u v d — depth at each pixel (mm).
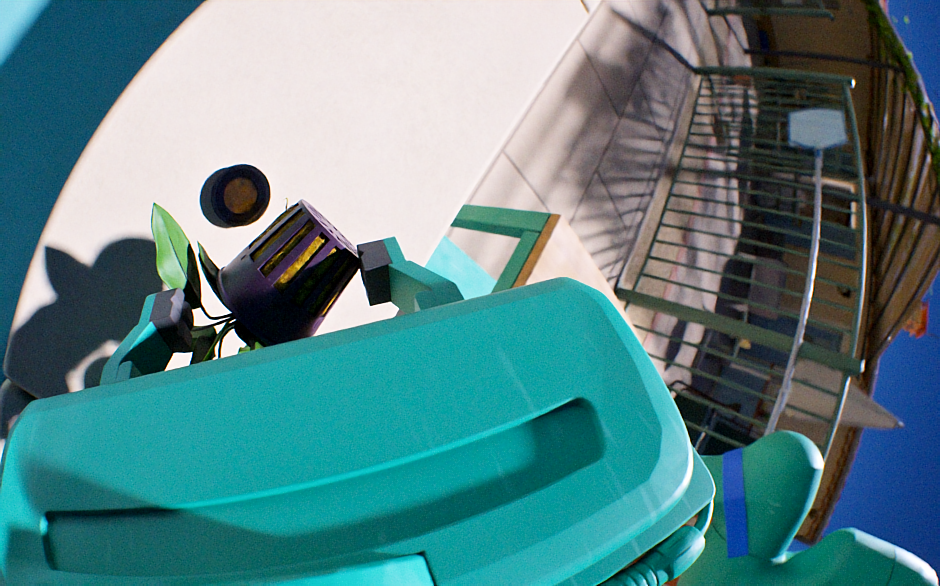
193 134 160
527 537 57
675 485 65
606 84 1235
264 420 70
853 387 1948
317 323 139
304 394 76
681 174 1909
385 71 223
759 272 3405
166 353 104
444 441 72
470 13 248
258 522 56
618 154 1378
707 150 2233
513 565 54
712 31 2142
